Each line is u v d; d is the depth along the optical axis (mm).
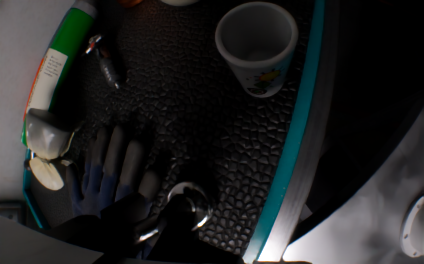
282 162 133
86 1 194
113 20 229
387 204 188
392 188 192
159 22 197
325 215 217
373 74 1040
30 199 175
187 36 180
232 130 144
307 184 154
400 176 193
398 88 969
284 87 144
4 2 99
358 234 187
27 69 186
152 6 212
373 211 191
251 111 145
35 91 161
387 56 1043
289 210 150
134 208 76
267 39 126
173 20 192
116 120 172
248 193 128
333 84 173
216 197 132
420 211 154
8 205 136
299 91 145
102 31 229
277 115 139
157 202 140
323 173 748
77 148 178
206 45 171
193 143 148
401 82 972
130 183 128
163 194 141
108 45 196
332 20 192
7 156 156
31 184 195
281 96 143
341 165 737
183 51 175
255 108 145
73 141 183
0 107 140
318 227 206
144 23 204
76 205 134
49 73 173
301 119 139
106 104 182
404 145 204
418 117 206
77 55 214
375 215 189
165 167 147
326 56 182
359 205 200
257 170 132
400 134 228
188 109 157
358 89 1042
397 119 348
